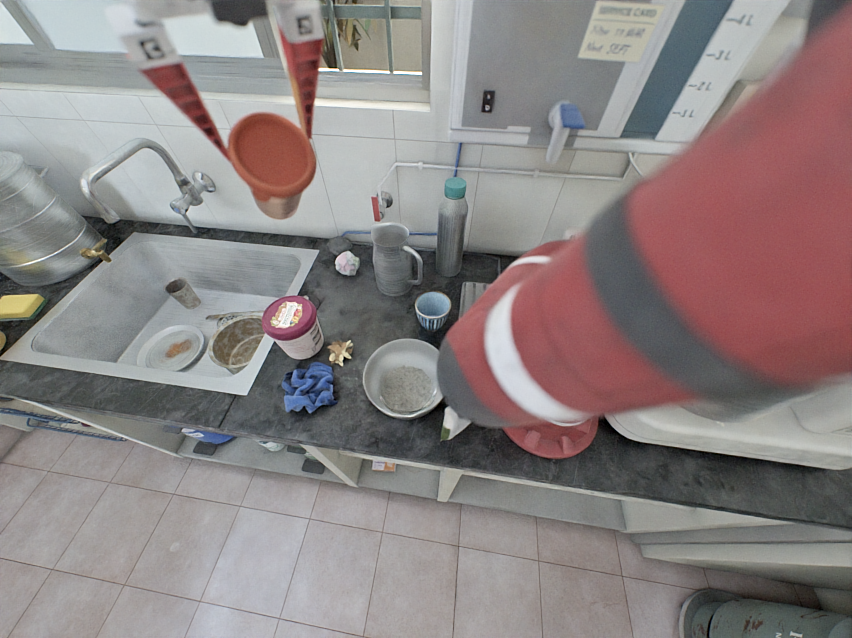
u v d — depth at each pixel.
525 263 0.361
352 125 0.691
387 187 0.800
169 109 0.722
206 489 1.324
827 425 0.487
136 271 0.984
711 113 0.418
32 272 0.825
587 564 1.165
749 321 0.096
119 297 0.942
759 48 0.503
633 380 0.138
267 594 1.124
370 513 1.267
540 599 1.109
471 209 0.815
